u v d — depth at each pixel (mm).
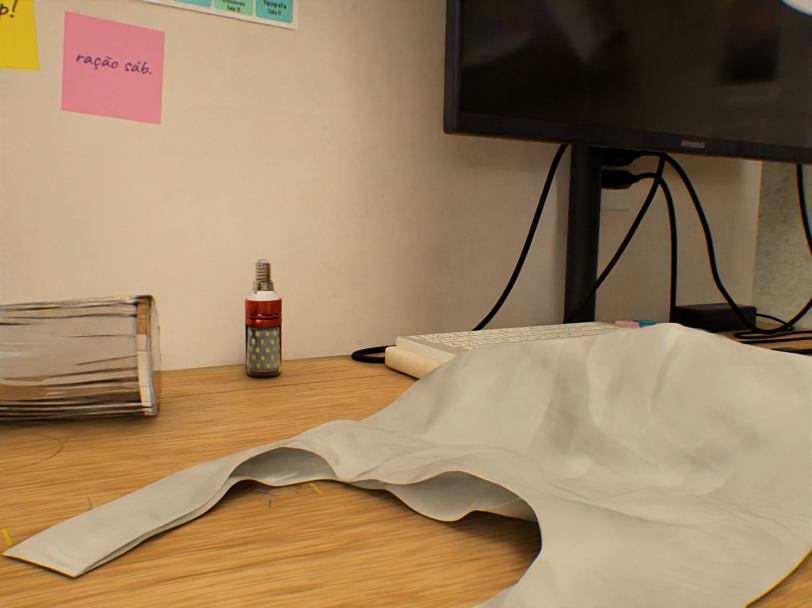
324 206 699
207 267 650
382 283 740
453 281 783
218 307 659
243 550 300
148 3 600
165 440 442
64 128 580
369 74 706
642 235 917
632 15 633
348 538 313
